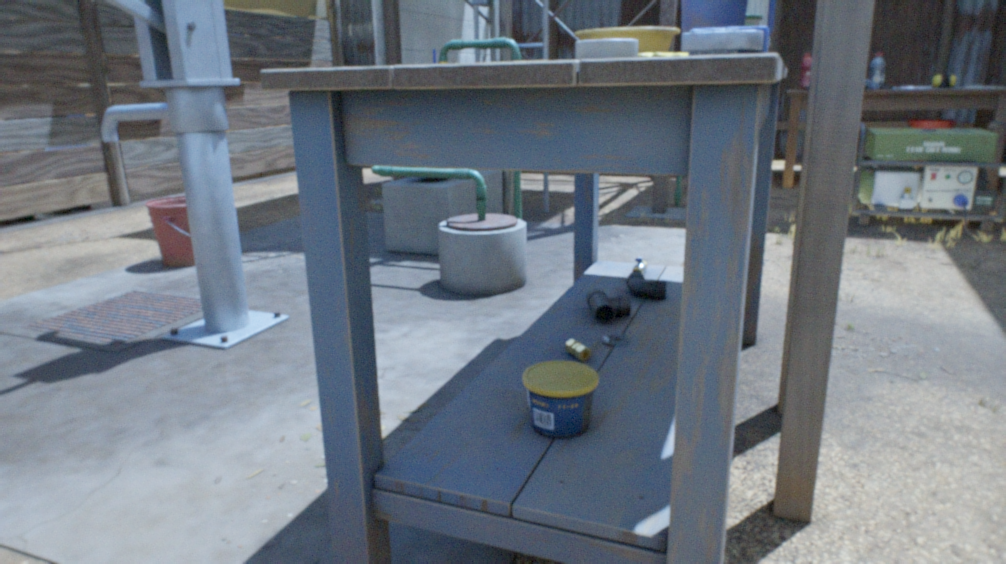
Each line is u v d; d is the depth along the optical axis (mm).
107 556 1106
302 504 1232
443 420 1113
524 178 5303
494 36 3275
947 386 1654
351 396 909
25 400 1668
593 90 708
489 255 2374
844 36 952
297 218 3872
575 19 5809
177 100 1868
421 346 1958
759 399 1607
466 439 1052
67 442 1465
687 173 696
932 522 1156
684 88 675
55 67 3946
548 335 1473
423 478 950
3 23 3666
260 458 1387
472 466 977
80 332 2109
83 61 4100
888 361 1804
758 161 1797
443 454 1011
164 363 1875
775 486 1198
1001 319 2092
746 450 1390
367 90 804
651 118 694
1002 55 4578
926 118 5018
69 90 4034
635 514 864
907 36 4993
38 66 3857
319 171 835
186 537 1148
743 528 1150
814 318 1068
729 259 684
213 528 1170
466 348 1937
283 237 3396
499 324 2122
